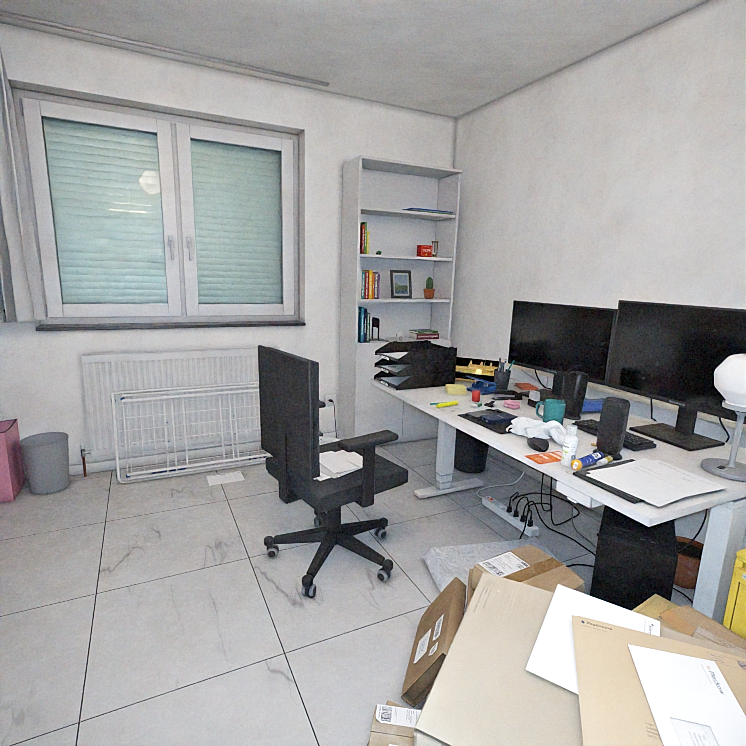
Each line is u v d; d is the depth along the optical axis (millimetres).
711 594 1462
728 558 1435
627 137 2380
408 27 2293
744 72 1921
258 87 2966
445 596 1668
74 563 2078
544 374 2587
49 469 2661
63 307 2860
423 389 2377
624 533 1566
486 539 2361
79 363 2842
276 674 1541
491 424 1838
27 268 2575
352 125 3270
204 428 3144
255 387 3242
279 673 1545
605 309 1990
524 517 2457
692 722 601
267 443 2023
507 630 764
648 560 1478
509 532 2432
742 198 1952
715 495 1300
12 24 2409
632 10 2101
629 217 2396
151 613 1794
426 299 3503
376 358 3363
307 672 1552
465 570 1988
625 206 2412
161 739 1323
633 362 1888
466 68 2726
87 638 1668
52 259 2789
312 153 3190
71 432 2898
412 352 2332
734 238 1986
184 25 2348
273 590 1939
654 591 1484
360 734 1352
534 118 2913
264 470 3084
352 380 3375
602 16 2154
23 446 2605
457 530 2435
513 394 2229
